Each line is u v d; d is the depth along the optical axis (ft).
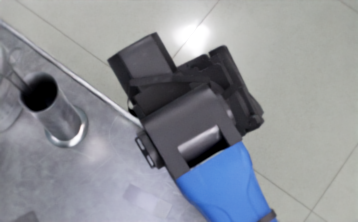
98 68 6.588
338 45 6.523
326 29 6.577
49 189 3.396
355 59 6.473
